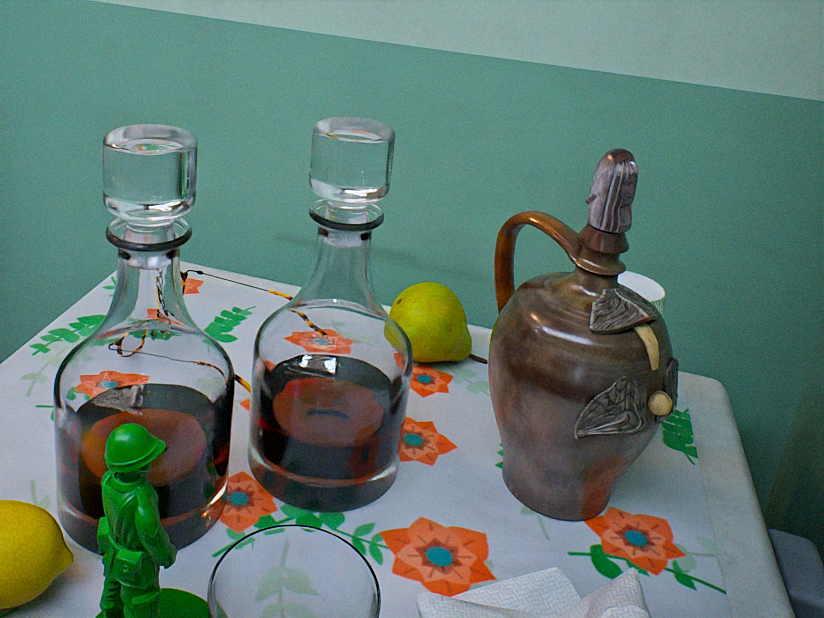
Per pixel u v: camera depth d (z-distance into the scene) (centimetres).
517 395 53.7
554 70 78.3
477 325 88.1
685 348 82.4
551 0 76.6
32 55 94.3
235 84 88.1
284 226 91.3
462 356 72.6
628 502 58.9
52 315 104.2
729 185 76.8
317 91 85.7
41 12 92.4
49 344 71.4
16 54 94.8
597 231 52.9
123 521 39.6
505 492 58.8
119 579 40.8
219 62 87.9
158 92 91.0
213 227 94.0
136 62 90.8
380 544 53.3
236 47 86.9
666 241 79.9
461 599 49.0
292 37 84.8
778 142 74.6
